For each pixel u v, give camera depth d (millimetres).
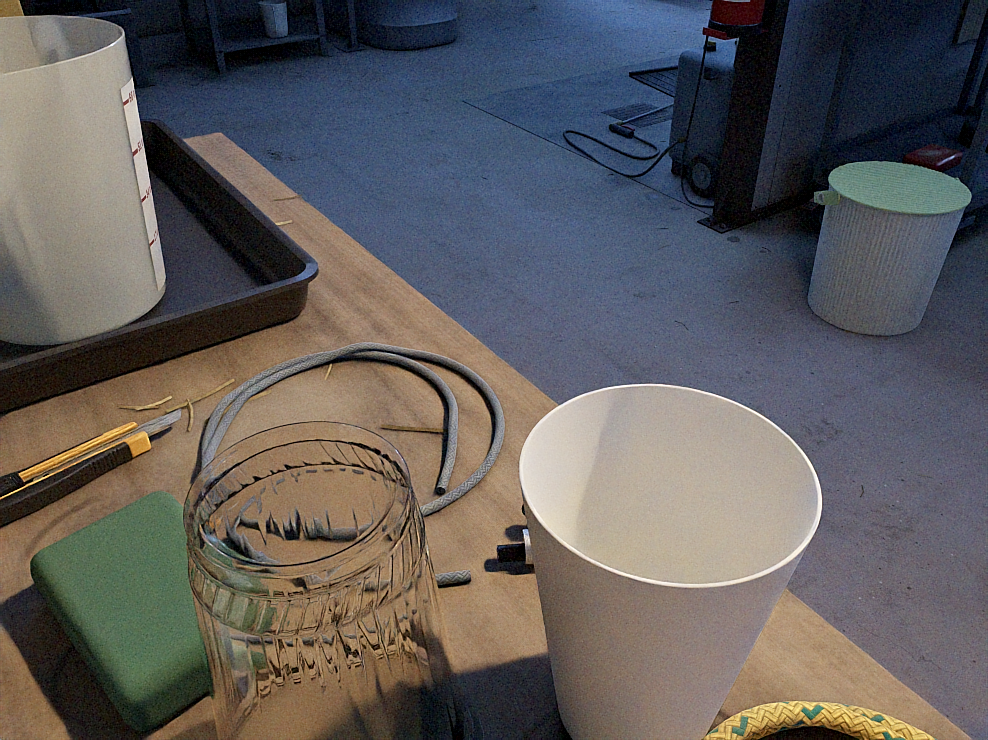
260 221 600
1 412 472
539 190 3010
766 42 2409
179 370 505
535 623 350
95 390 489
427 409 472
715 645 236
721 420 282
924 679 1343
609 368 2075
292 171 3175
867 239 2057
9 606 359
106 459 425
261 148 3384
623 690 256
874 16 2627
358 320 553
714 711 278
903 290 2106
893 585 1502
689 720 269
